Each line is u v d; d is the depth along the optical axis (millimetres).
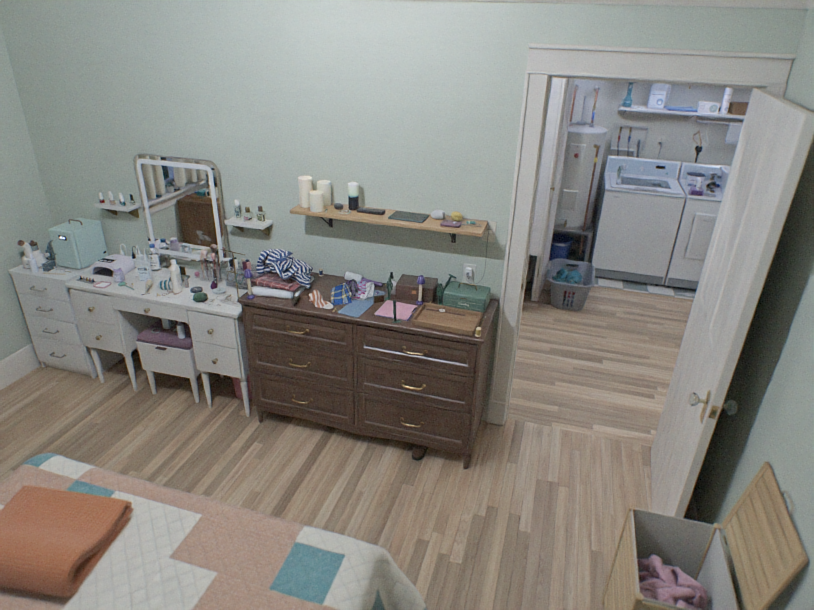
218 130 3202
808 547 1597
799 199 2034
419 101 2810
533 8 2493
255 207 3350
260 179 3259
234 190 3341
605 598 2360
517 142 2758
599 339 4461
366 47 2772
